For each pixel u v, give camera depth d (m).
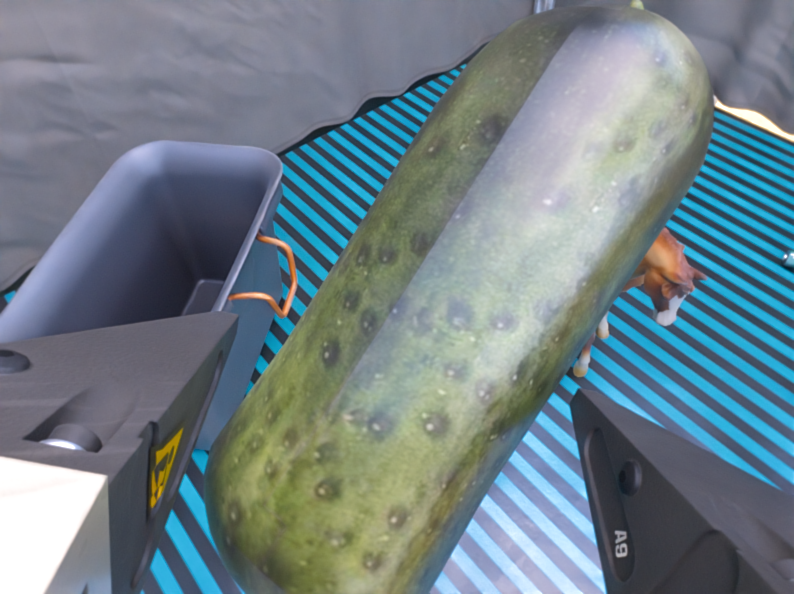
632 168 0.101
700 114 0.104
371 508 0.103
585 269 0.103
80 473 0.056
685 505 0.086
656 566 0.090
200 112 0.597
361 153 0.670
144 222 0.462
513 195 0.103
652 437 0.109
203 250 0.524
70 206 0.549
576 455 0.434
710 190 0.609
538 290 0.102
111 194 0.435
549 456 0.434
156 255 0.480
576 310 0.105
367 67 0.707
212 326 0.110
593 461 0.117
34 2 0.445
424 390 0.103
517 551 0.393
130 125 0.548
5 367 0.073
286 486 0.107
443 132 0.112
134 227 0.451
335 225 0.597
